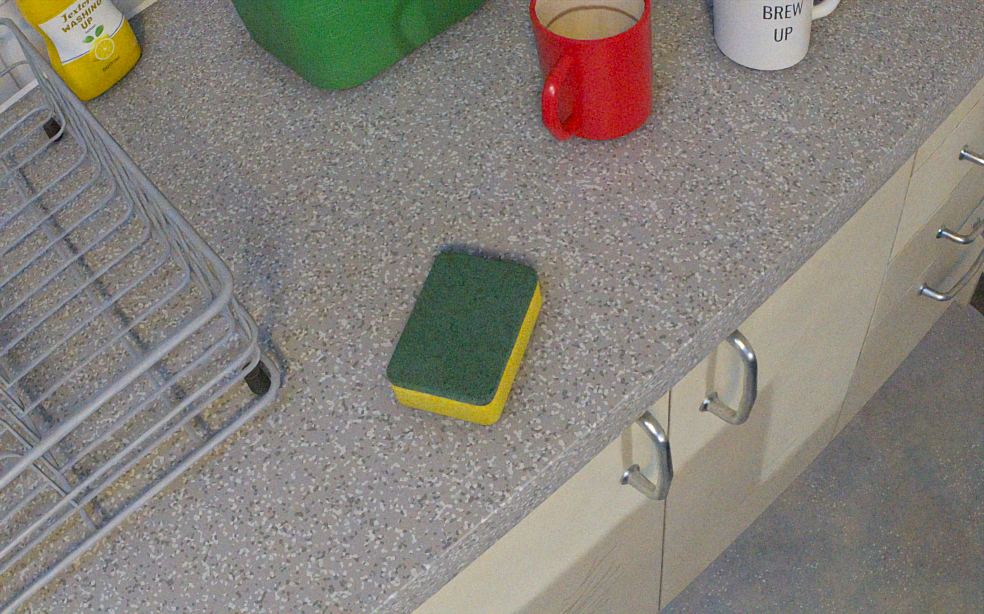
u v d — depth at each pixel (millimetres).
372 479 566
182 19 844
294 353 623
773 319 789
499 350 558
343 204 682
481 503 546
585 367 579
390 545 543
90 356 624
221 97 770
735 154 643
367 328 623
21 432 631
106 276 690
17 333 680
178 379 602
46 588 565
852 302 936
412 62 748
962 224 1119
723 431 892
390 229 662
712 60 695
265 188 705
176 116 769
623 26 656
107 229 682
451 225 654
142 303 670
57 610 556
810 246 621
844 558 1365
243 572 549
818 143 636
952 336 1515
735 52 678
